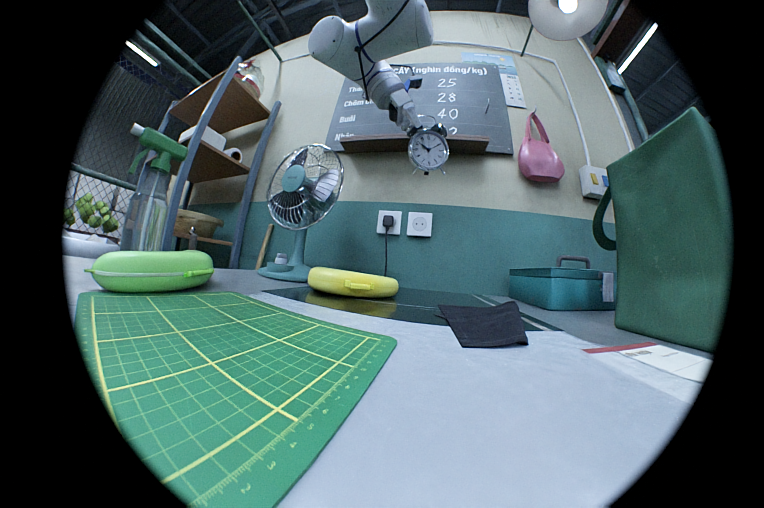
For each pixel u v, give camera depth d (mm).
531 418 59
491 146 650
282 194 463
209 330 97
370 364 105
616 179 186
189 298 140
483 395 81
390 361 116
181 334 78
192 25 1353
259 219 804
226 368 68
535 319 247
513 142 658
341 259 702
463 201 659
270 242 772
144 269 107
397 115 447
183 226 546
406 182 705
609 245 290
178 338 73
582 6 289
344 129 771
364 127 754
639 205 151
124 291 89
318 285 325
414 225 659
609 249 293
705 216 67
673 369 52
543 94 665
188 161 478
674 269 101
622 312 165
